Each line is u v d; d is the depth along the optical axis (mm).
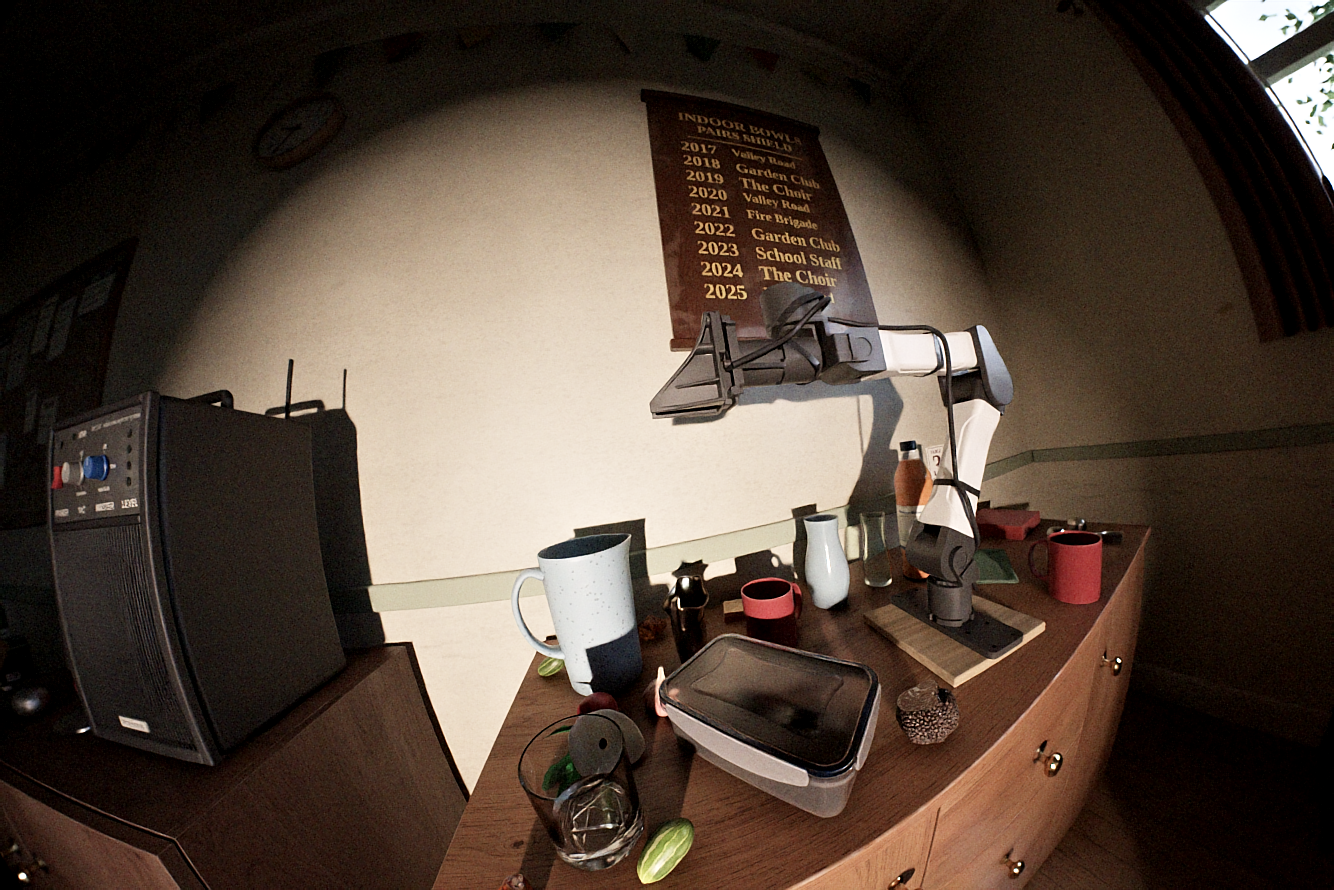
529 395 560
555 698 344
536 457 554
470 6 555
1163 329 521
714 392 313
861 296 791
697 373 313
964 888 181
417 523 478
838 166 873
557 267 594
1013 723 188
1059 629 275
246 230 363
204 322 328
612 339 614
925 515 388
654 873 127
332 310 447
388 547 456
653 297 646
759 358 322
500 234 564
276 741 155
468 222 544
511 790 200
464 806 390
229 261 349
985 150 902
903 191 966
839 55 1018
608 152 649
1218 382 395
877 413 787
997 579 442
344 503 436
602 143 647
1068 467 882
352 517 439
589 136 639
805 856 137
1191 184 327
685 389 311
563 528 555
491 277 554
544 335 576
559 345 583
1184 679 410
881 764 200
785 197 758
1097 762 325
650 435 618
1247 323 297
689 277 652
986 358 353
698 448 642
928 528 392
